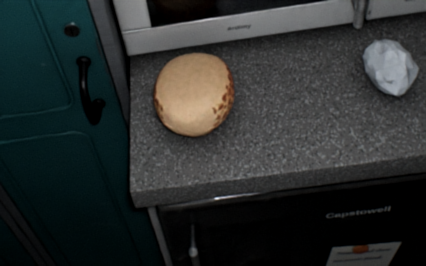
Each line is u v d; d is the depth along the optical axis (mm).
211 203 661
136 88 720
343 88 669
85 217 1007
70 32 655
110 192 937
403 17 724
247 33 717
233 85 636
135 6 673
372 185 645
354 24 652
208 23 700
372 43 671
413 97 645
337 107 653
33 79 720
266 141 639
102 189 936
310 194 653
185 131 613
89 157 862
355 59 693
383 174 624
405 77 625
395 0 687
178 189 626
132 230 1055
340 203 670
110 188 930
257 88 689
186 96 617
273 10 689
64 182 913
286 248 760
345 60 695
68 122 792
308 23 709
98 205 976
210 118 605
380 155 605
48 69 707
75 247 1097
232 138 649
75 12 638
